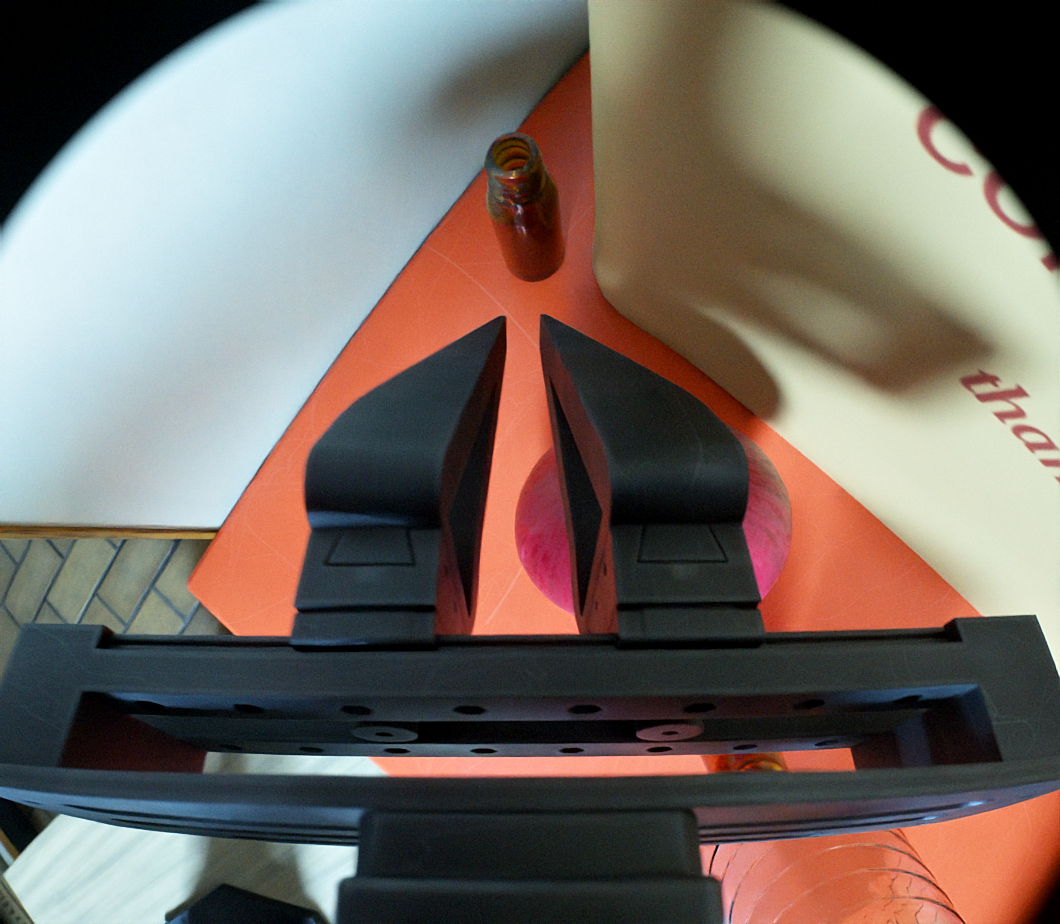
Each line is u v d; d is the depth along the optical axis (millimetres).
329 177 157
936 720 72
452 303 216
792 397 167
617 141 113
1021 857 194
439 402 87
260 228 151
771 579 142
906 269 90
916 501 162
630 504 73
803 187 92
